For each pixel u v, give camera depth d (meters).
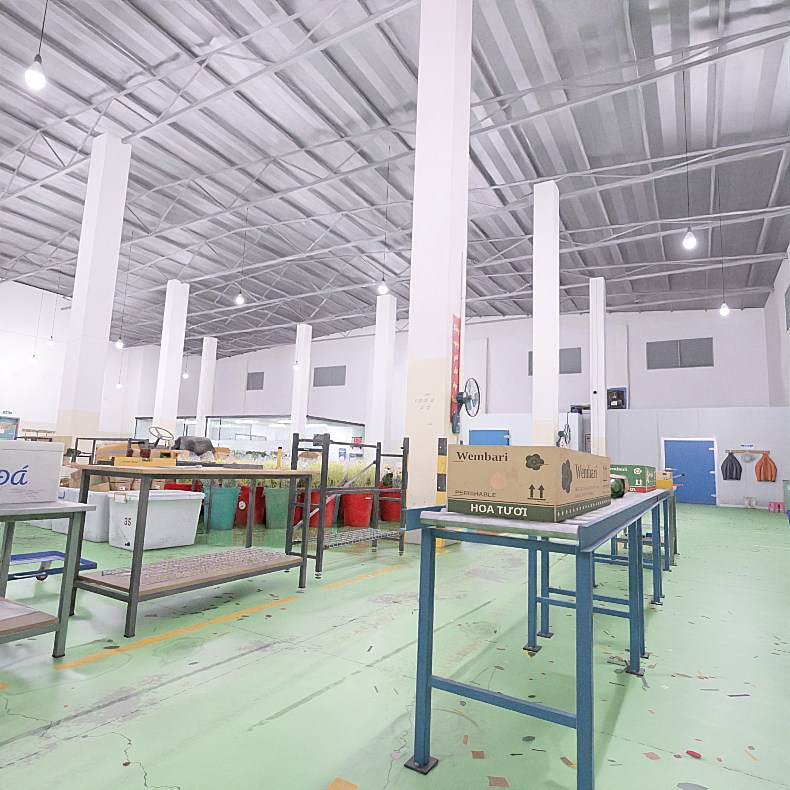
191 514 4.840
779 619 3.148
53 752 1.447
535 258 11.164
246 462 6.544
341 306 25.554
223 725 1.632
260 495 6.571
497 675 2.116
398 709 1.787
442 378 5.605
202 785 1.331
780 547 6.509
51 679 1.905
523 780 1.410
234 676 1.999
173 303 18.508
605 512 1.767
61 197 15.683
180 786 1.323
